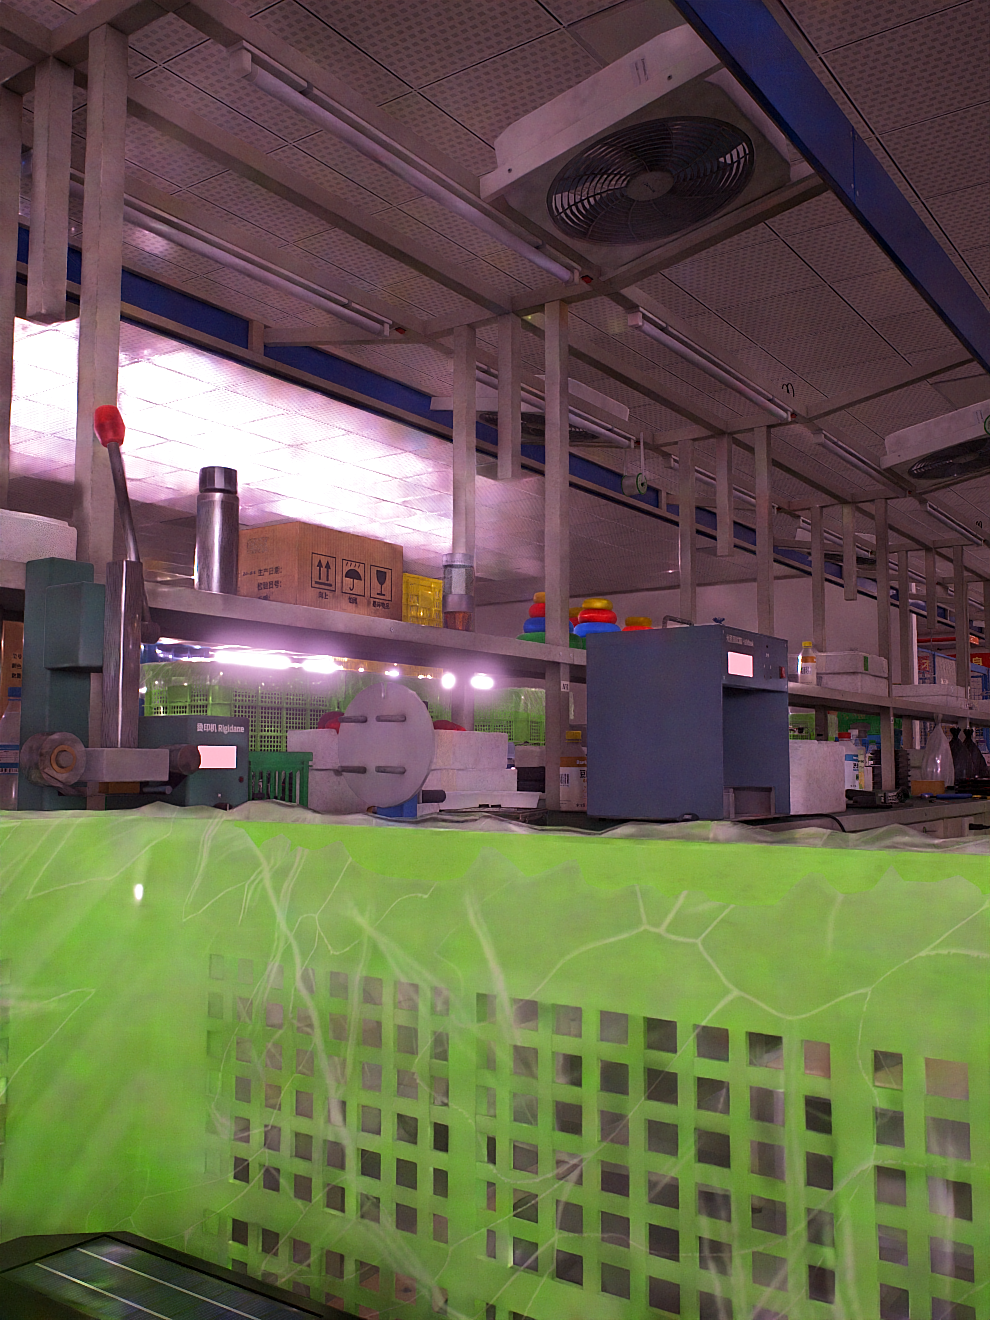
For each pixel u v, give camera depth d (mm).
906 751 4901
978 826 2955
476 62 3829
